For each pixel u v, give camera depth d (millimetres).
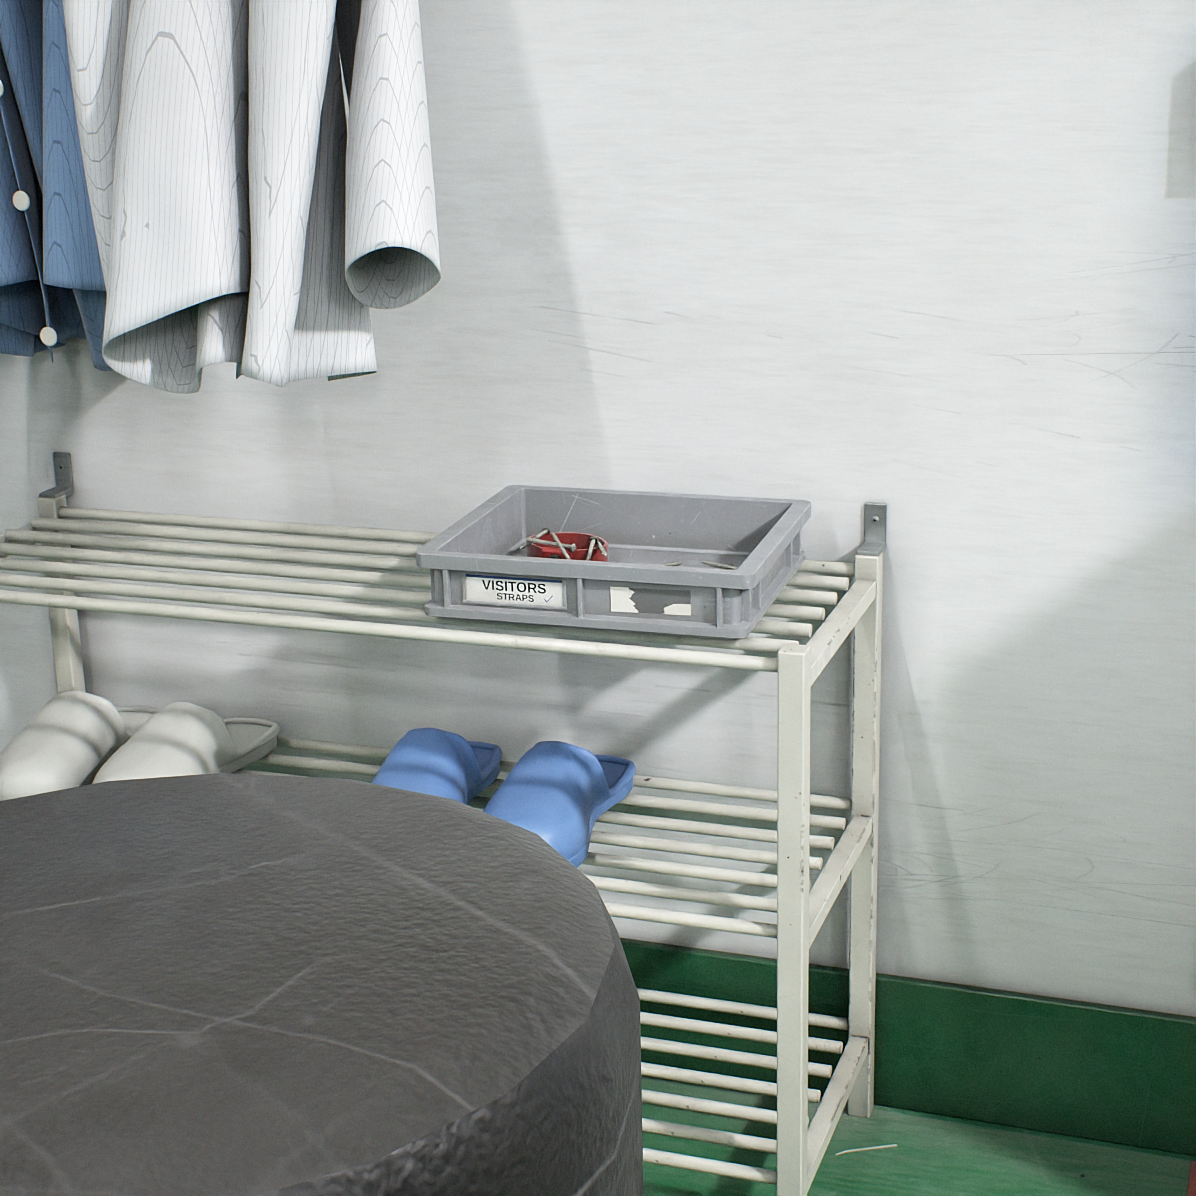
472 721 2080
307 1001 138
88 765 1970
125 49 1664
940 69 1748
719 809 1928
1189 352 1747
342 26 1739
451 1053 131
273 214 1604
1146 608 1821
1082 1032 1943
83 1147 121
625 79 1840
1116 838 1890
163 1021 136
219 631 2150
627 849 2063
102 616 2194
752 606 1700
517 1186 129
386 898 153
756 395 1884
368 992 139
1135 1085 1941
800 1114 1718
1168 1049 1919
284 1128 123
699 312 1879
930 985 1983
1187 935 1894
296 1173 121
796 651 1604
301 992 139
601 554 1838
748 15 1789
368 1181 122
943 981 1989
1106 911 1914
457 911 150
